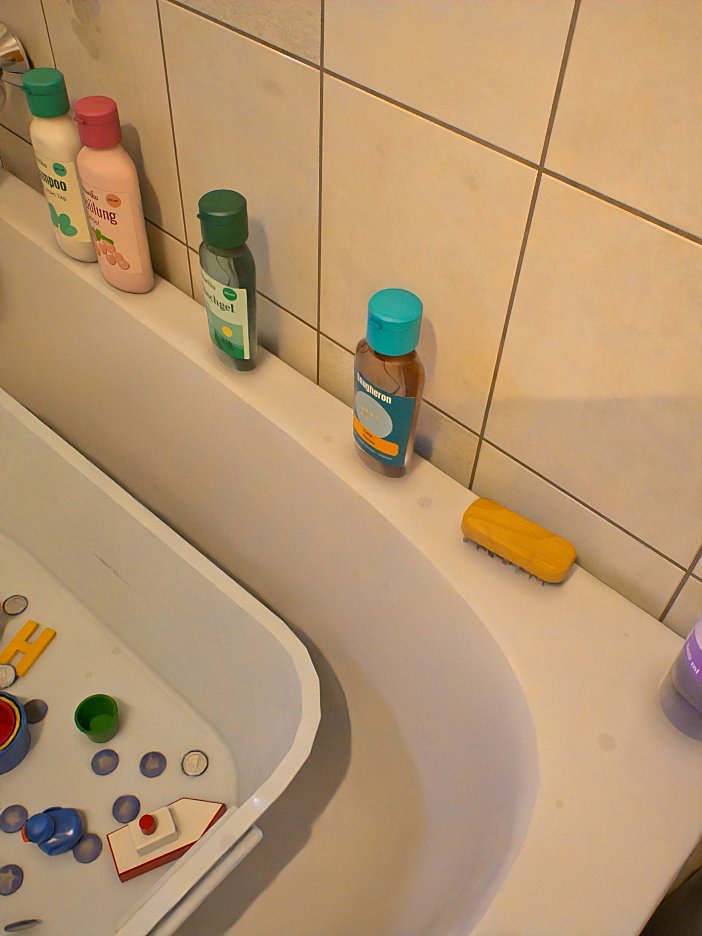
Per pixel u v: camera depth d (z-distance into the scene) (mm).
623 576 698
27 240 1008
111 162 821
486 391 695
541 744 605
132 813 965
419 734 834
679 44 445
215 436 910
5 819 955
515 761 629
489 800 674
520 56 513
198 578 926
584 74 490
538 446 687
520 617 671
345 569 837
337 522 805
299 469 814
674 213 497
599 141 506
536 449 690
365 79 609
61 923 891
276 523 906
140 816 967
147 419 1015
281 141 709
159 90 793
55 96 836
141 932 683
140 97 821
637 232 521
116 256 895
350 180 676
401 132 612
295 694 848
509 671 650
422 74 571
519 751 626
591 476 662
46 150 869
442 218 628
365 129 635
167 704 1059
